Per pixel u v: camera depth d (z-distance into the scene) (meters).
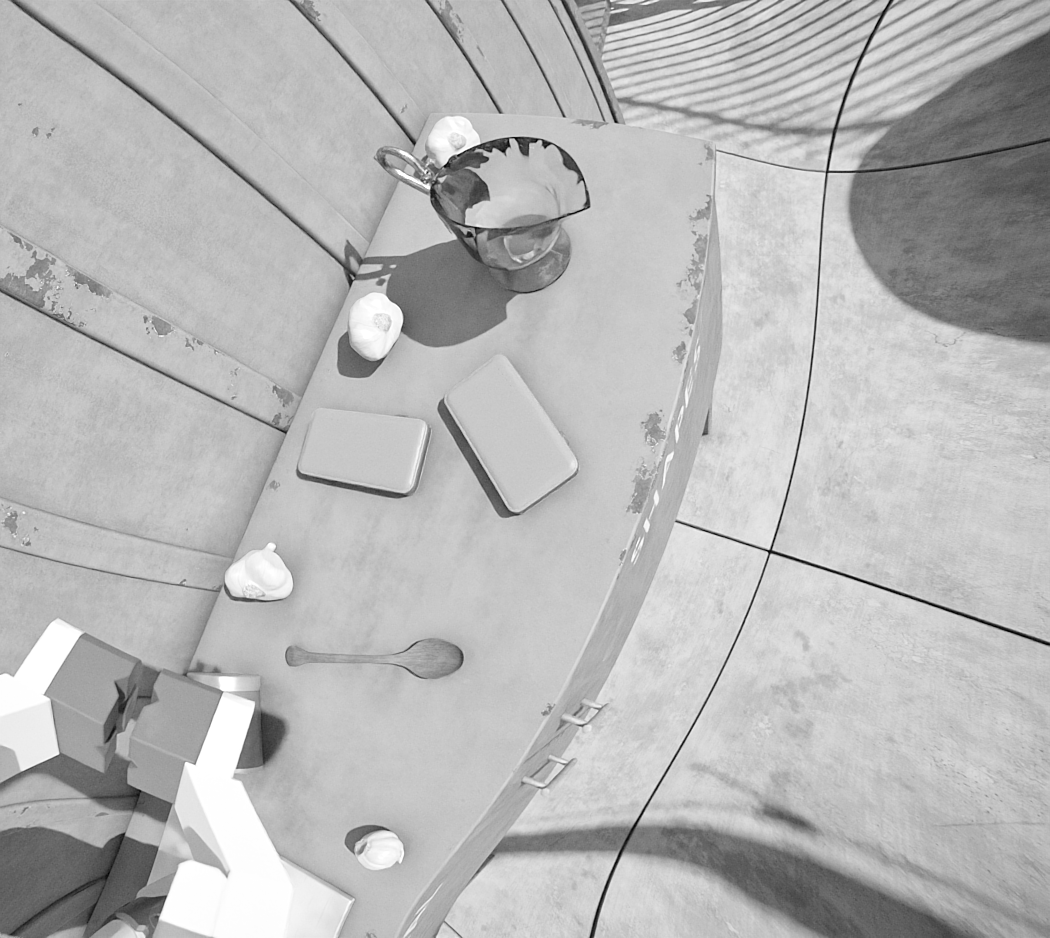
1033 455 0.901
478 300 0.608
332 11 0.567
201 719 0.074
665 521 0.737
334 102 0.622
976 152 1.095
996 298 0.990
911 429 0.979
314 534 0.622
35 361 0.449
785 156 1.326
